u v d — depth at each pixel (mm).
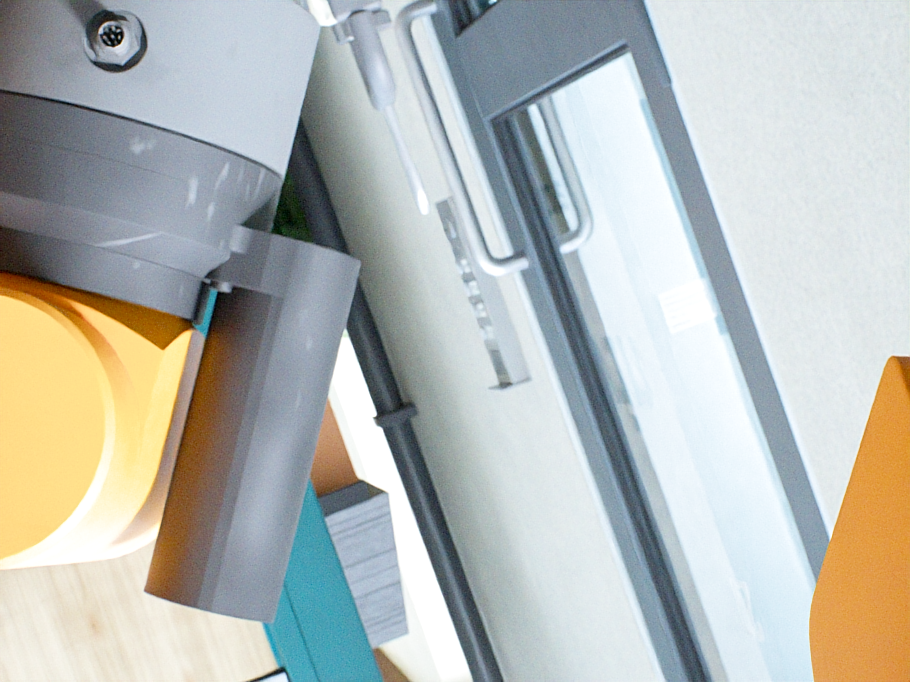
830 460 1952
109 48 492
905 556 91
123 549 562
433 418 4296
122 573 6337
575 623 3552
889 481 94
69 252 506
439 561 4516
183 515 517
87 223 498
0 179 500
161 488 538
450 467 4310
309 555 3706
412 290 3970
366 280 4527
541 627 3914
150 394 500
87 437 472
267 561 519
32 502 472
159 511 552
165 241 504
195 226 507
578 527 3230
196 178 506
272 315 517
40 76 500
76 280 506
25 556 472
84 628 6317
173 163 502
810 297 1847
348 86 3846
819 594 106
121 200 497
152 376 500
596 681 3556
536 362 3093
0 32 509
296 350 518
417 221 3647
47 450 472
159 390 506
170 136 501
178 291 521
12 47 505
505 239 3014
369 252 4336
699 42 1891
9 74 504
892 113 1536
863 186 1639
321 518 3710
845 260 1733
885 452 95
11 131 501
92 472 471
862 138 1607
